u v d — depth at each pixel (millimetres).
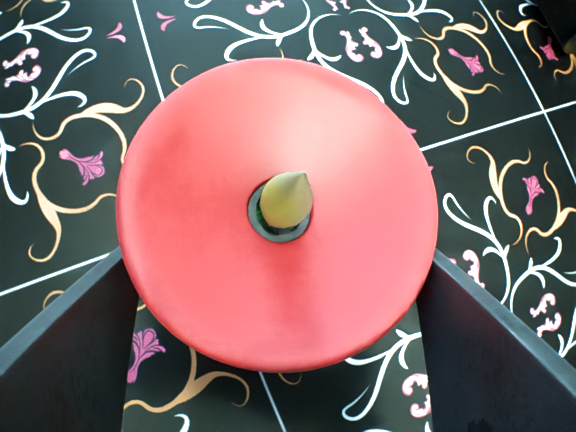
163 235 88
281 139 102
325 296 94
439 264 93
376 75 224
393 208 99
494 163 227
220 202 97
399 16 238
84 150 185
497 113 236
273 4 223
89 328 74
